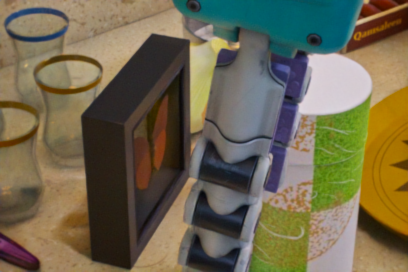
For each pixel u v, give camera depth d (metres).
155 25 0.999
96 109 0.640
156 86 0.669
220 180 0.313
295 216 0.613
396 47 0.963
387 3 0.996
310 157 0.587
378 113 0.837
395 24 0.974
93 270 0.693
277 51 0.280
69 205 0.754
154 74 0.677
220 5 0.269
